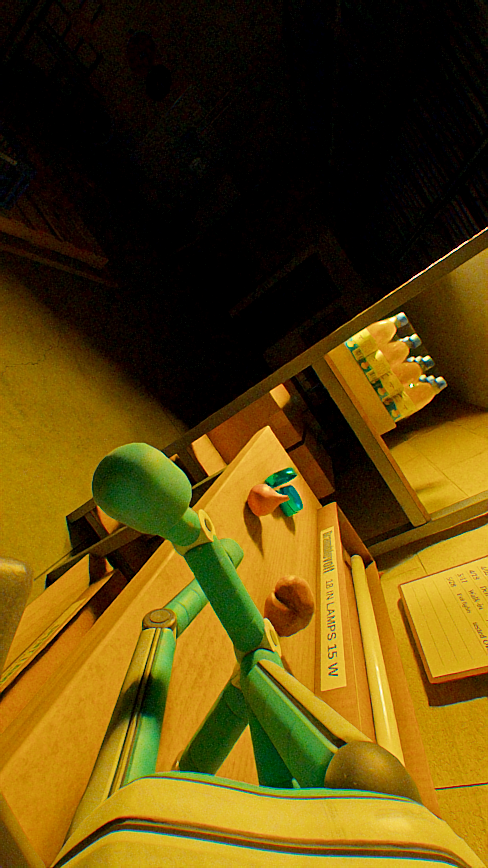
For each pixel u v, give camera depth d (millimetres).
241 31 4047
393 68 2493
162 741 150
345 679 274
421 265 5860
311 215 8078
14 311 1381
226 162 6195
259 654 99
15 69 3073
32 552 920
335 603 368
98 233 2734
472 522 739
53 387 1345
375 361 748
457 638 495
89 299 2000
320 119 5928
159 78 3984
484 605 517
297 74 5211
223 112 5087
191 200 6617
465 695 440
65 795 110
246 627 102
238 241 8559
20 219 1596
